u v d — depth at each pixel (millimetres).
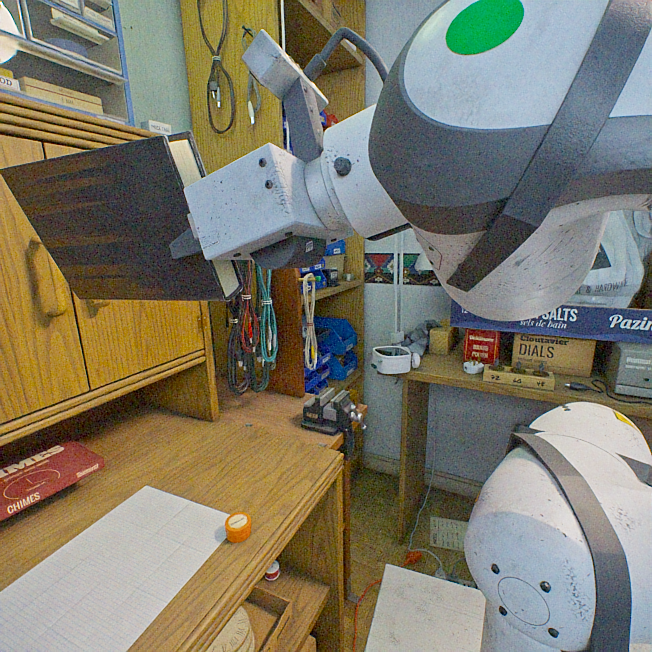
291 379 1049
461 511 1511
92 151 320
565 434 315
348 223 295
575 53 108
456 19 124
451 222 143
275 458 739
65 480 594
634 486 252
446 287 234
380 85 1379
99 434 840
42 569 500
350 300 1597
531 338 1069
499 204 126
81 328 593
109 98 665
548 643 232
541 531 230
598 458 283
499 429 1472
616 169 107
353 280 1507
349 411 851
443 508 1529
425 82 126
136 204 336
